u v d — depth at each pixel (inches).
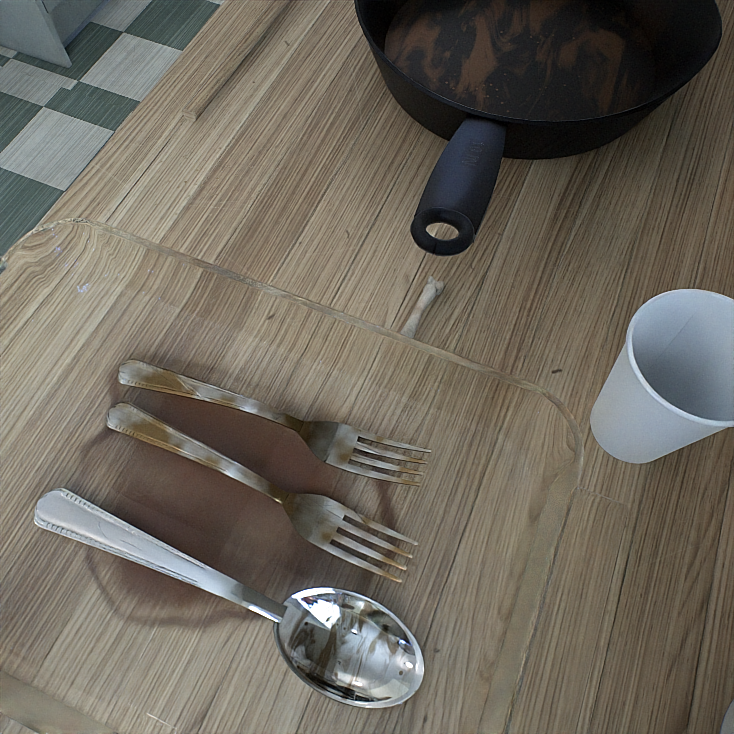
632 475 13.95
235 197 17.43
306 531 13.01
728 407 12.39
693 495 13.76
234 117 18.79
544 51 19.79
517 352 15.31
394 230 16.95
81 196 17.41
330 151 18.21
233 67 19.30
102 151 18.15
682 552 13.22
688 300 12.02
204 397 13.87
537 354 15.29
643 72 19.37
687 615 12.68
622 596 12.83
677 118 18.84
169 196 17.43
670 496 13.75
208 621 12.34
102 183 17.62
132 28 74.84
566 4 20.80
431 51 19.77
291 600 12.10
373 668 11.90
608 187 17.65
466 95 18.91
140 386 14.37
